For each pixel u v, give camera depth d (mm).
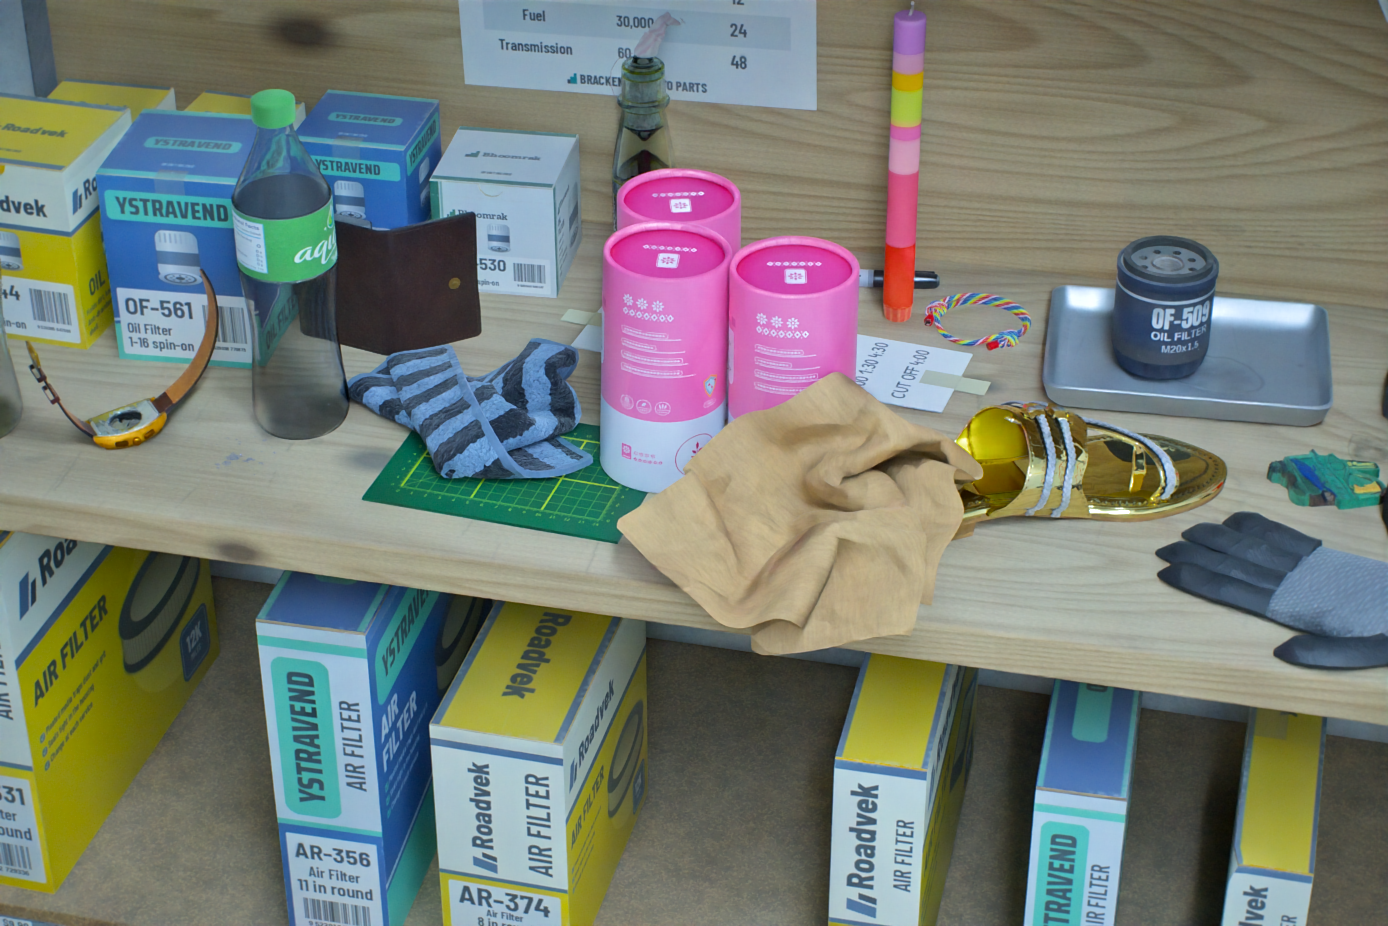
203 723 2246
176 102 2173
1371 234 1982
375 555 1757
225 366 1949
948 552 1744
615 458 1800
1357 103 1931
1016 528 1767
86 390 1923
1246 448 1849
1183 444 1832
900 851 1850
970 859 2096
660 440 1776
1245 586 1683
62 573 2005
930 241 2073
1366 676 1630
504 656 1959
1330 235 1990
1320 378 1907
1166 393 1905
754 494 1750
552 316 2010
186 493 1809
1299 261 2007
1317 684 1632
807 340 1717
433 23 2078
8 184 1913
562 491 1802
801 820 2137
